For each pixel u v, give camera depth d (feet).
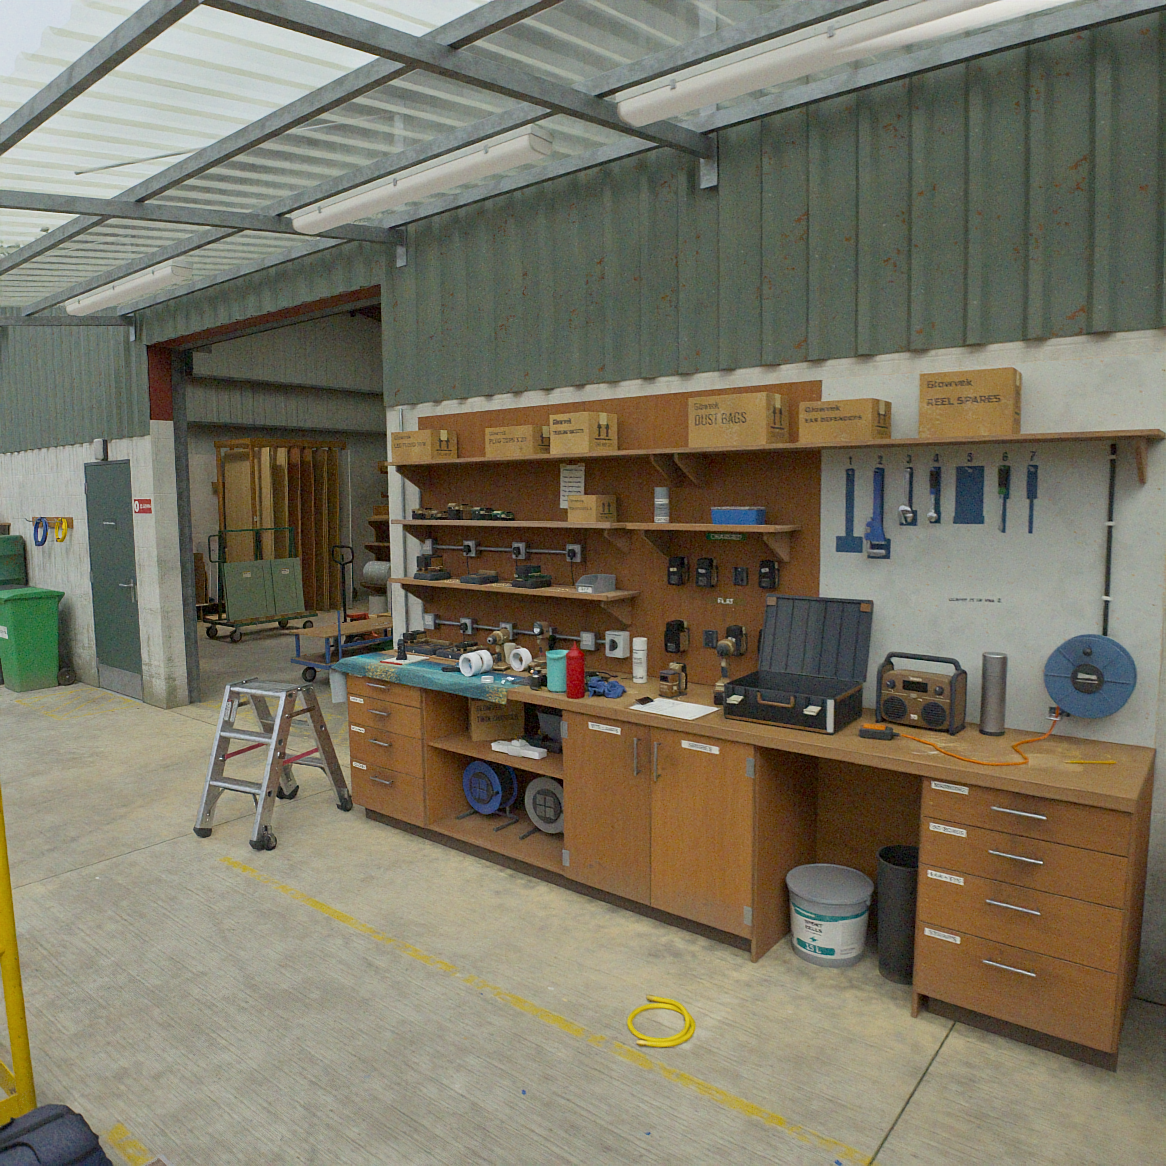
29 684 25.966
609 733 11.619
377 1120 7.915
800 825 11.403
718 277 12.088
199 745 20.207
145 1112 7.969
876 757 9.277
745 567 12.124
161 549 23.335
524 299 14.375
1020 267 9.725
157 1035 9.173
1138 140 8.880
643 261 12.750
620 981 10.249
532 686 12.589
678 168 12.250
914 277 10.372
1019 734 9.922
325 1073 8.586
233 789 14.574
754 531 11.153
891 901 9.988
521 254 14.322
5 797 16.616
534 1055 8.875
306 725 15.347
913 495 10.663
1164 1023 9.064
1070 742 9.559
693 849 10.932
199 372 42.353
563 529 14.198
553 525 13.329
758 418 11.024
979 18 7.343
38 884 12.822
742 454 12.077
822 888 10.625
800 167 11.240
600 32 12.989
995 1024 9.012
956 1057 8.671
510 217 14.280
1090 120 9.126
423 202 15.682
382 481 50.796
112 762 18.895
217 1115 7.952
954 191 10.090
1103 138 8.995
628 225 12.982
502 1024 9.417
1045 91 9.307
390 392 16.560
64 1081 8.378
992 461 10.056
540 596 14.631
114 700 24.744
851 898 10.341
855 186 10.816
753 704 10.600
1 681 26.872
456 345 15.303
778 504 11.803
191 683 24.370
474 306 15.098
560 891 12.639
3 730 21.509
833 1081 8.376
